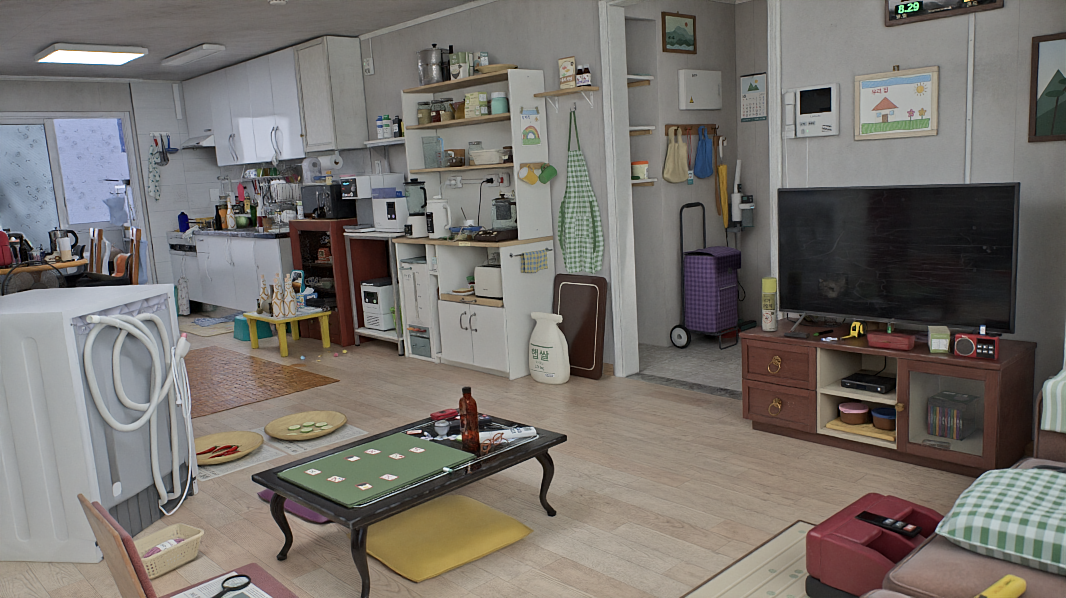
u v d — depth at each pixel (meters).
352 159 6.524
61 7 4.635
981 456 2.958
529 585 2.455
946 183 3.286
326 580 2.562
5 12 4.673
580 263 4.834
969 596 1.477
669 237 5.352
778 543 2.602
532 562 2.596
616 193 4.563
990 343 2.909
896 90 3.362
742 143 5.768
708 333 5.251
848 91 3.518
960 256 3.099
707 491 3.060
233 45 6.255
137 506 2.999
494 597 2.398
